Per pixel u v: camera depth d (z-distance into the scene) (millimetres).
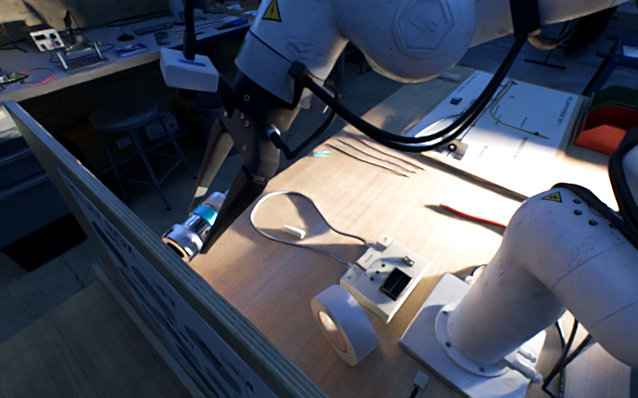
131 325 529
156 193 2076
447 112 1065
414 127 991
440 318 514
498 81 266
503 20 271
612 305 245
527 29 253
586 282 261
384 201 757
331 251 646
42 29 1477
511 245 329
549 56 3766
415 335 503
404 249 607
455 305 531
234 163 2324
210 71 220
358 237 641
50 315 541
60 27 1755
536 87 1220
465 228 694
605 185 806
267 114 251
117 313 545
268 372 161
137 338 513
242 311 549
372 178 821
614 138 873
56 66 1359
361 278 559
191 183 2153
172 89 2444
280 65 226
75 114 2005
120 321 534
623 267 246
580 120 1054
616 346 246
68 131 1942
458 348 473
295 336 517
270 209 735
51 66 1382
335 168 852
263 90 240
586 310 263
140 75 2209
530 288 336
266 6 219
